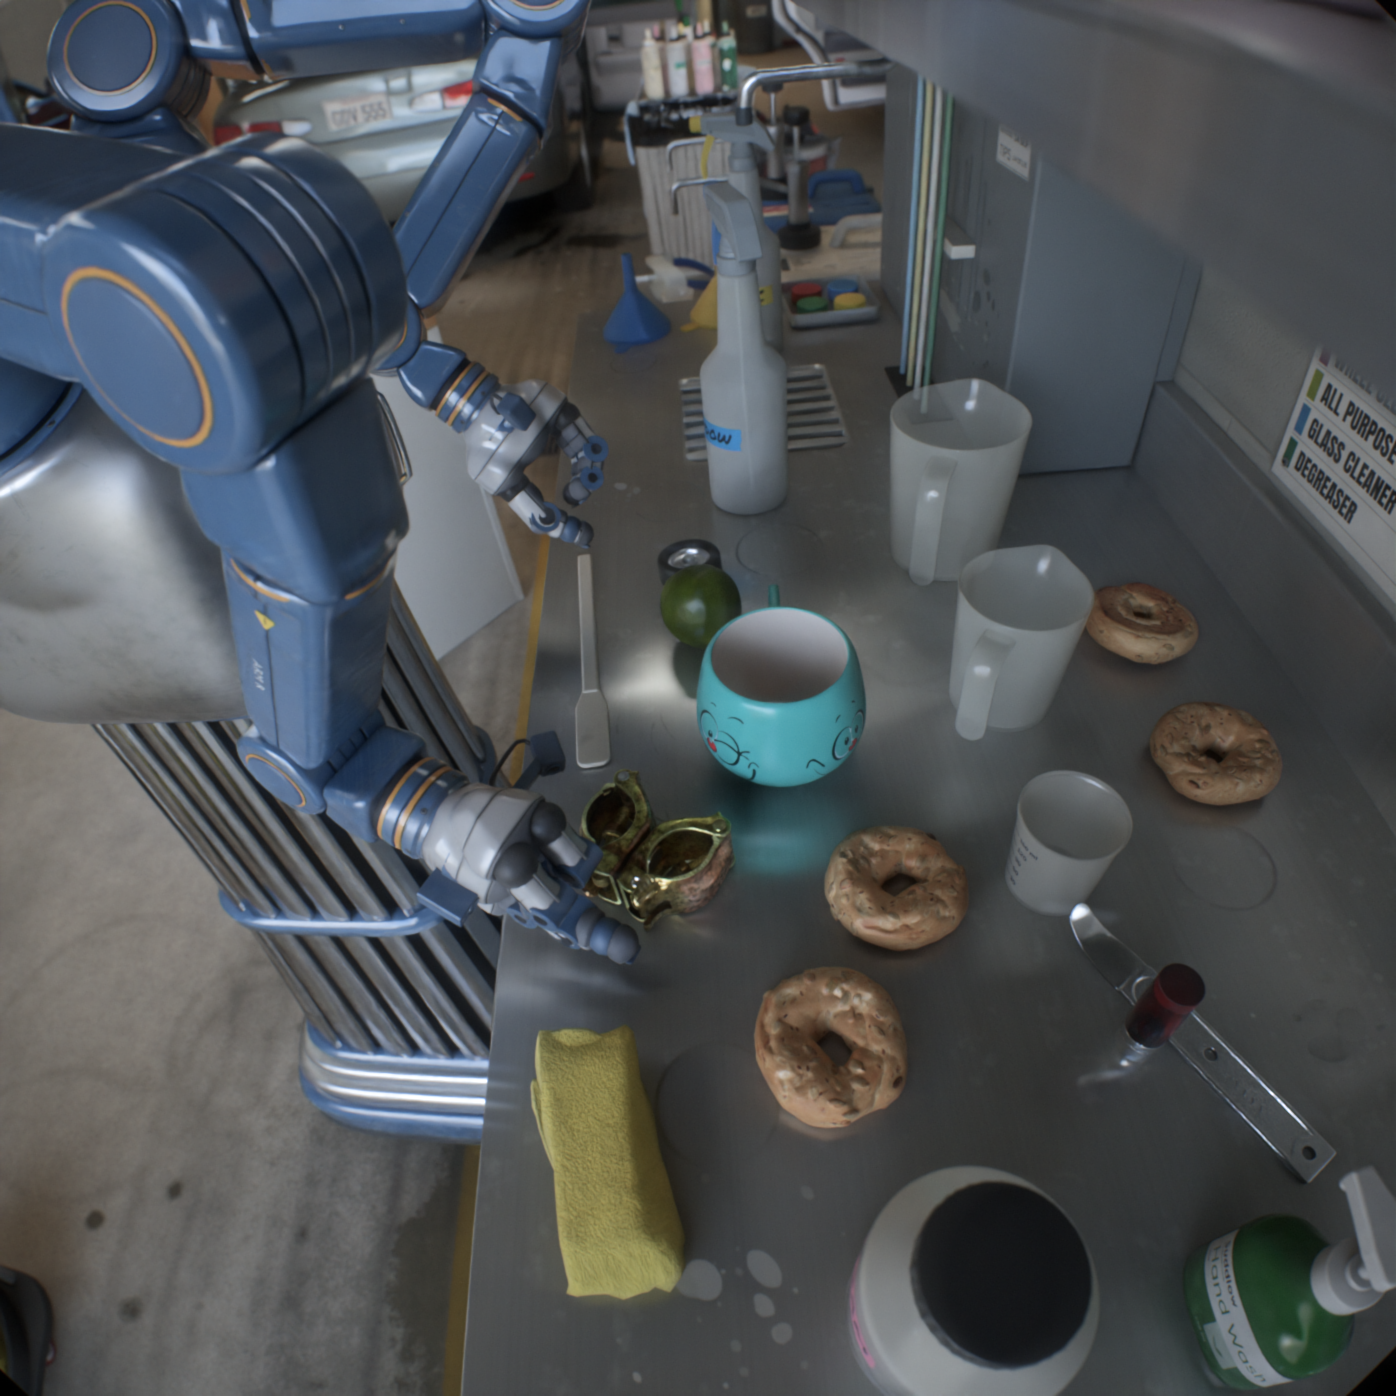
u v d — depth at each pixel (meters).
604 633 0.773
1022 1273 0.263
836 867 0.547
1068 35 0.130
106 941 1.621
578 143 4.203
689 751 0.664
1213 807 0.577
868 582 0.785
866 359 1.105
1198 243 0.107
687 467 0.959
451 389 0.674
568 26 0.616
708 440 0.842
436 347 0.662
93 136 0.280
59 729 2.089
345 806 0.486
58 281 0.238
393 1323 1.120
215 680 0.594
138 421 0.270
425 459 1.832
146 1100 1.381
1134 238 0.700
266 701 0.435
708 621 0.699
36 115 5.118
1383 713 0.545
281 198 0.249
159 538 0.509
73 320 0.245
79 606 0.535
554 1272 0.421
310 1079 1.219
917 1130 0.454
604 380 1.138
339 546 0.330
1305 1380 0.333
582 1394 0.379
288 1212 1.239
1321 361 0.582
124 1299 1.144
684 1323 0.399
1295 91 0.081
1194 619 0.672
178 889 1.699
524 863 0.455
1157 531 0.797
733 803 0.624
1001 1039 0.484
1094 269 0.721
